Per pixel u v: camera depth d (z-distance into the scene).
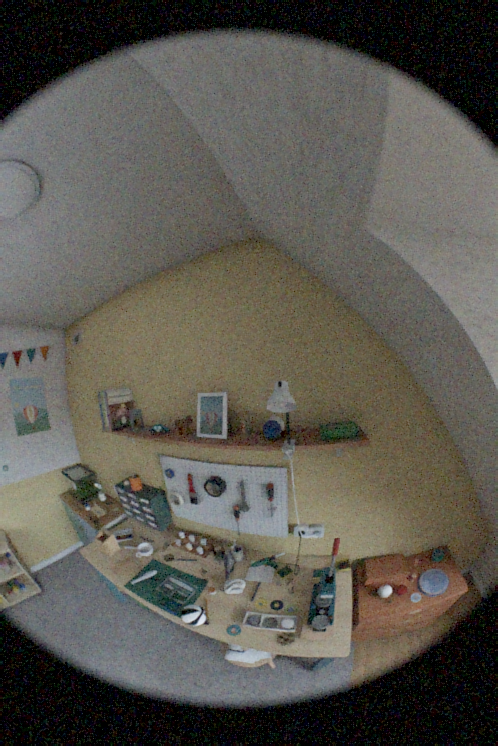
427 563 0.412
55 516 1.159
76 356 1.587
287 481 0.870
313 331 0.824
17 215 0.302
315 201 0.352
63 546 1.060
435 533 0.506
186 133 0.294
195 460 1.063
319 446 0.635
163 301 1.127
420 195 0.166
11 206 0.221
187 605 0.500
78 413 1.607
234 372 0.963
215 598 0.560
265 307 0.900
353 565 0.694
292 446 0.651
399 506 0.640
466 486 0.469
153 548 0.926
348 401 0.771
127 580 0.601
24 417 1.183
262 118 0.174
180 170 0.440
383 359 0.710
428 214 0.203
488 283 0.184
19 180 0.165
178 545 0.965
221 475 0.977
